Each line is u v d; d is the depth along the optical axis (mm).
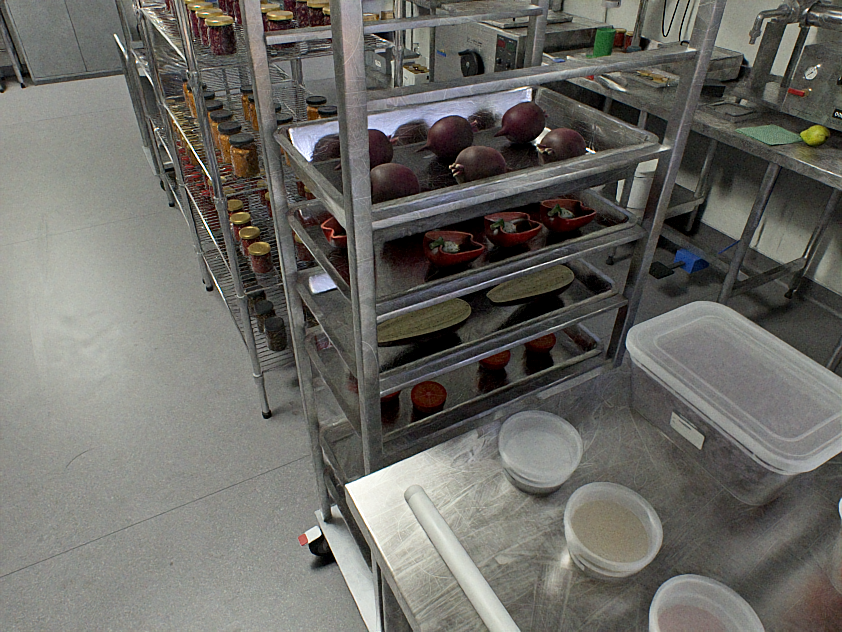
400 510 720
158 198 3378
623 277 2759
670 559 670
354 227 666
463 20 962
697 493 742
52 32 4974
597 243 924
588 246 917
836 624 611
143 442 1945
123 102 4761
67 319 2469
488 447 800
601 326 2461
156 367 2237
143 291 2637
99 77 5329
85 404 2079
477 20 974
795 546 684
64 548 1637
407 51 4776
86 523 1701
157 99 2180
